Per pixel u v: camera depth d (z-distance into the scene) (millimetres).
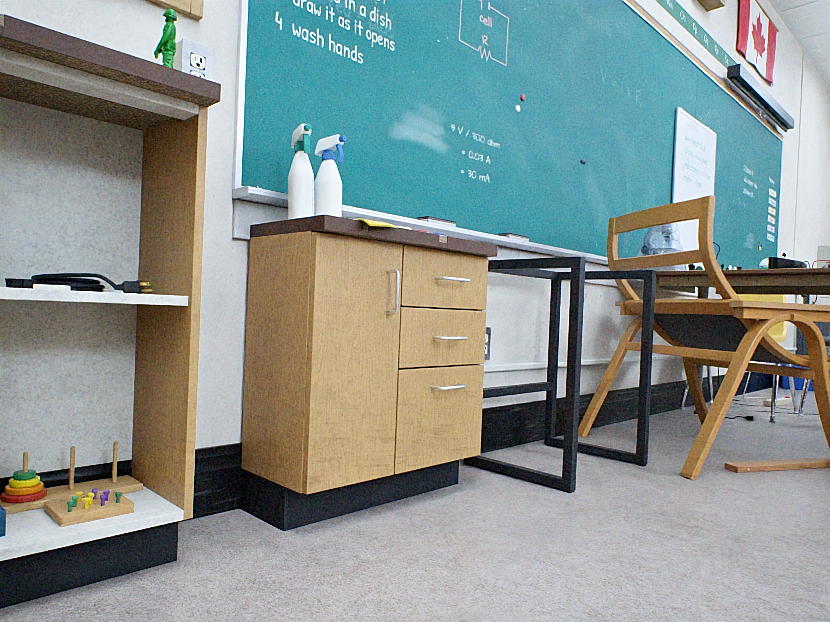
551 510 1544
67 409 1191
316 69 1582
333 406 1312
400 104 1803
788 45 4895
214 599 1008
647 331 2047
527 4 2251
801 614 1040
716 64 3731
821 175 5925
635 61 2908
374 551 1236
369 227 1330
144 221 1261
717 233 3820
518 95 2231
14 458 1130
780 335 3360
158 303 1065
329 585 1076
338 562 1175
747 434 2730
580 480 1841
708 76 3599
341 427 1330
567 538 1353
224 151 1418
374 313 1388
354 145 1682
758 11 4244
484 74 2083
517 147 2238
